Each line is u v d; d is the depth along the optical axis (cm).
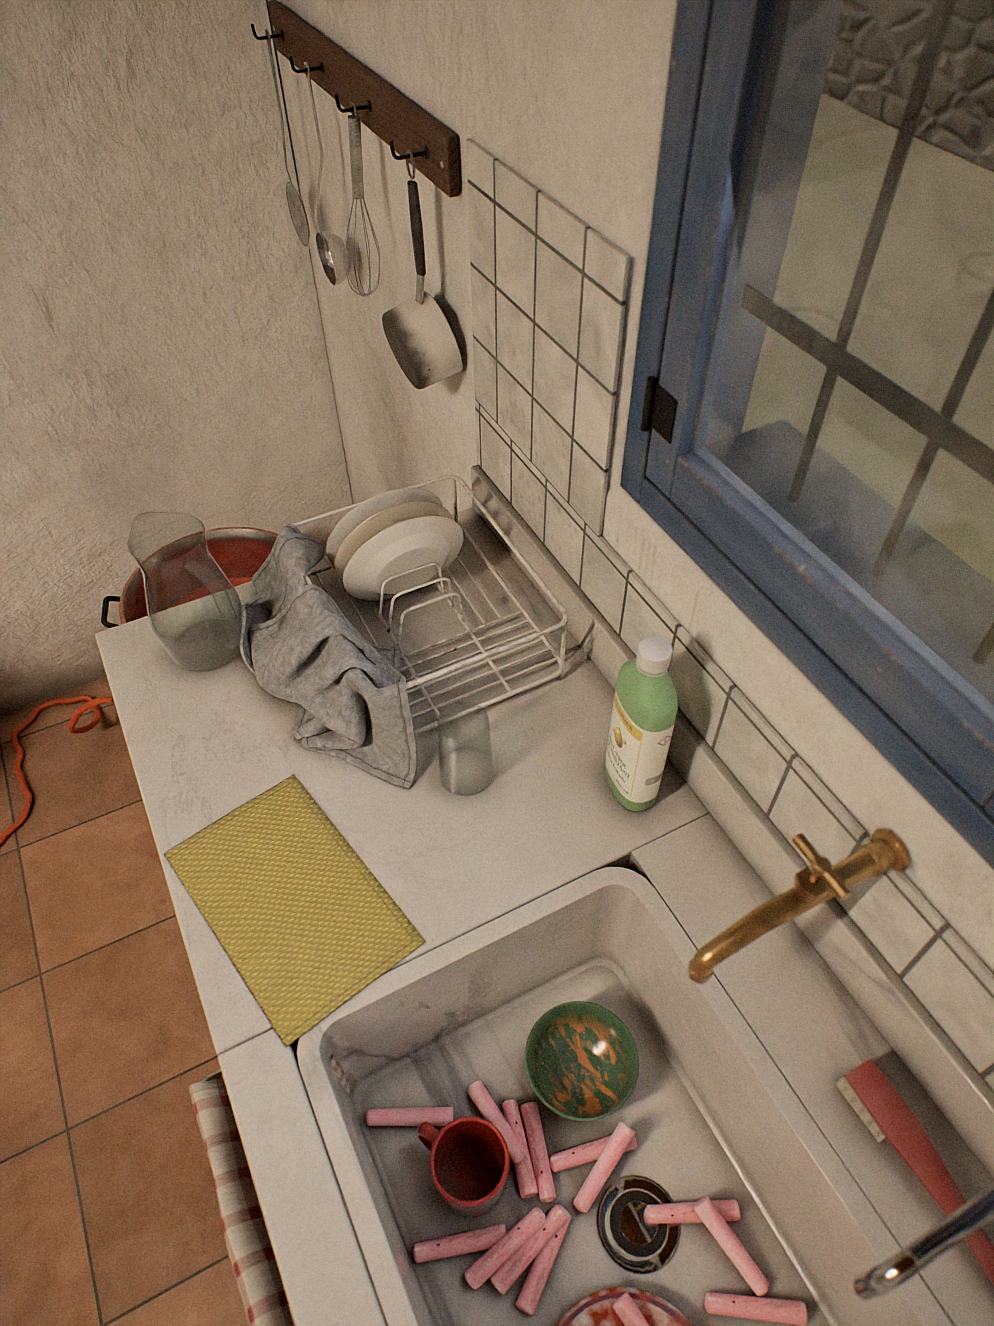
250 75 157.3
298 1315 74.0
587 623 117.8
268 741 112.8
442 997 98.8
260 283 183.1
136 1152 160.9
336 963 93.5
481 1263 90.1
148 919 190.4
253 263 179.7
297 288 187.4
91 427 187.3
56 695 231.3
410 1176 97.4
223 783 108.7
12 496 189.5
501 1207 95.4
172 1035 174.4
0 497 188.5
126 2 142.5
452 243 118.2
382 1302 74.5
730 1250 90.4
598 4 74.2
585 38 77.4
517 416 117.2
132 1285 147.9
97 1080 169.1
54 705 229.1
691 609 96.0
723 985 91.8
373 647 118.4
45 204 156.0
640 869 101.4
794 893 75.3
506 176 97.0
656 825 104.3
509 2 85.9
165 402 191.1
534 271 99.0
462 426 139.7
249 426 204.3
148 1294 147.0
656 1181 96.8
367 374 177.9
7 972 183.0
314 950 94.4
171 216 166.8
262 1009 90.5
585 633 119.6
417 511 117.1
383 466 192.5
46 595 209.9
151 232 167.0
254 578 128.1
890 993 84.2
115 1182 157.8
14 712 227.7
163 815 105.8
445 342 123.6
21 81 143.1
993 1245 75.2
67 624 218.3
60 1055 172.1
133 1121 164.3
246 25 152.0
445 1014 102.4
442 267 124.1
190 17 147.6
